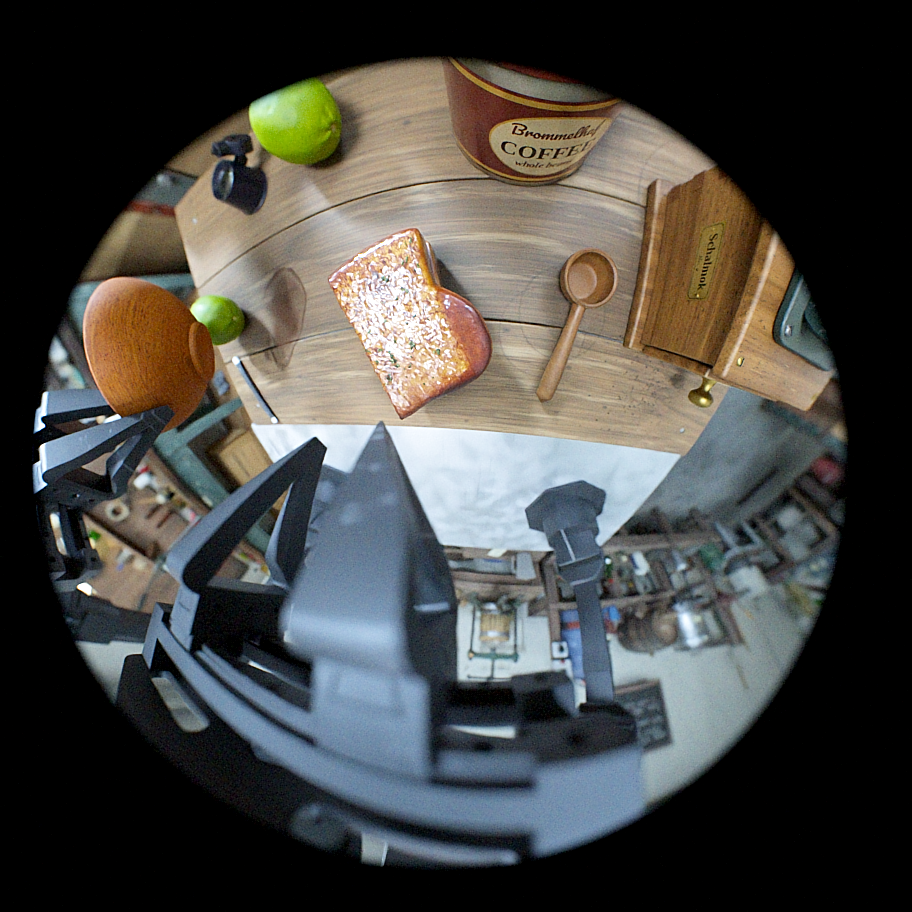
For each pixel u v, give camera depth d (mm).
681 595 1036
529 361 152
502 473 388
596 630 209
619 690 695
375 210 85
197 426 661
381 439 62
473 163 57
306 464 79
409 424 216
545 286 110
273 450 466
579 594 275
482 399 183
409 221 91
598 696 136
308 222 88
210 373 100
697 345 59
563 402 169
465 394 183
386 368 131
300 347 168
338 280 89
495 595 1190
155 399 59
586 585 278
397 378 136
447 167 62
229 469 965
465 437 347
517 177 57
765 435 539
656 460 294
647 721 483
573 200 63
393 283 91
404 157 57
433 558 55
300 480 77
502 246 97
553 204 69
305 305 138
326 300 136
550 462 351
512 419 192
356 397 202
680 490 1058
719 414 628
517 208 76
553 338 134
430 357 123
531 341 140
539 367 153
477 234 94
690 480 975
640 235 63
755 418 524
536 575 1149
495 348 150
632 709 589
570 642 870
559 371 136
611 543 1035
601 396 155
